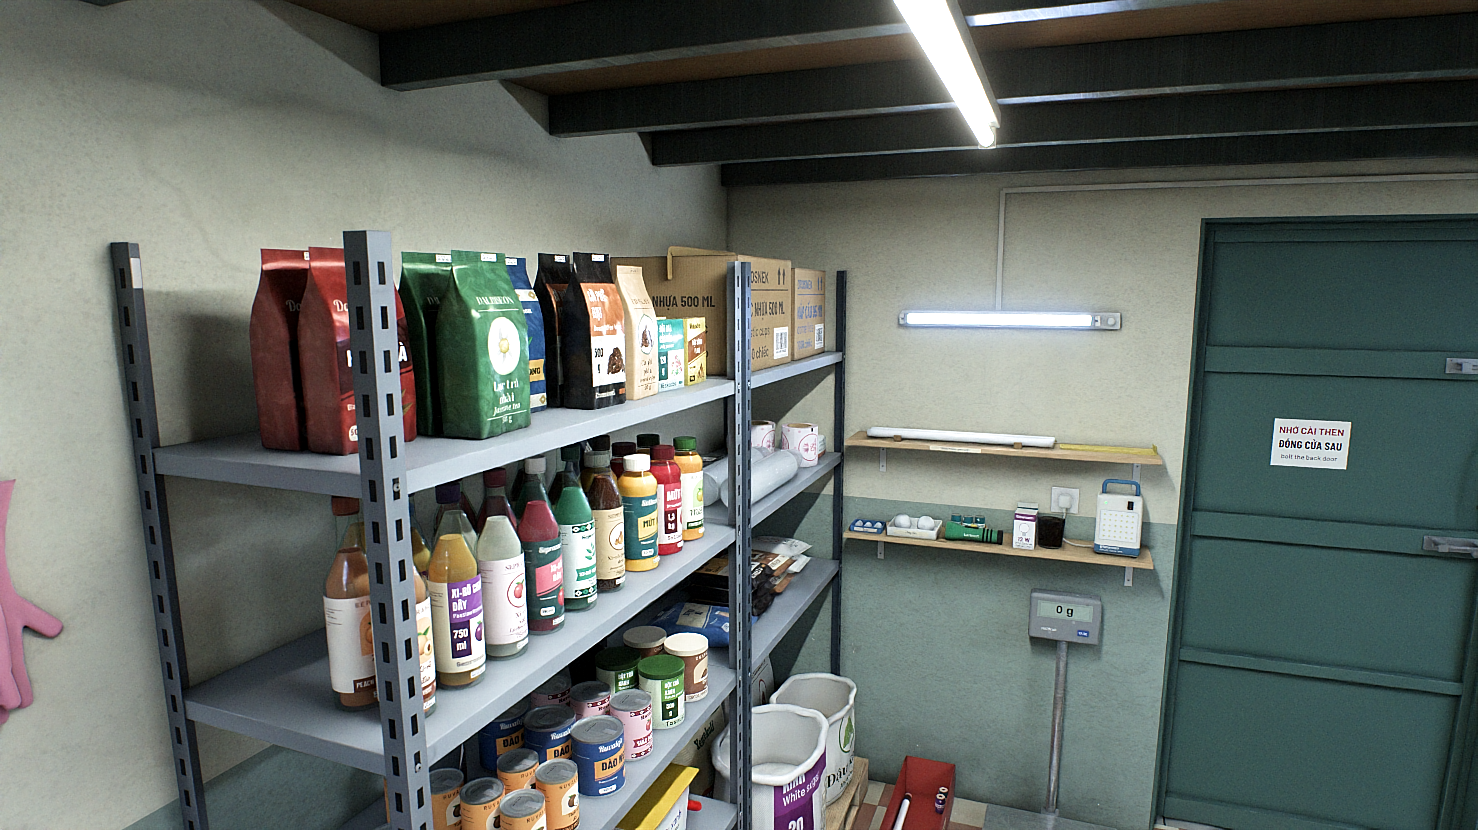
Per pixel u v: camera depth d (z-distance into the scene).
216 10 1.173
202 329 1.186
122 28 1.055
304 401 1.081
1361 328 2.455
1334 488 2.542
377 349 0.925
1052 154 2.516
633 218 2.350
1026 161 2.546
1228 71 1.441
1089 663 2.752
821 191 2.847
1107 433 2.628
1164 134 1.945
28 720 0.996
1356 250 2.431
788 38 1.206
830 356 2.725
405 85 1.464
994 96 1.551
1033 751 2.864
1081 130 2.009
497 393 1.209
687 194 2.668
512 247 1.848
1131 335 2.561
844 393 2.907
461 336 1.165
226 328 1.221
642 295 1.650
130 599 1.108
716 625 2.265
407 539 0.984
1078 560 2.534
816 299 2.705
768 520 3.100
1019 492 2.754
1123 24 1.406
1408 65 1.345
